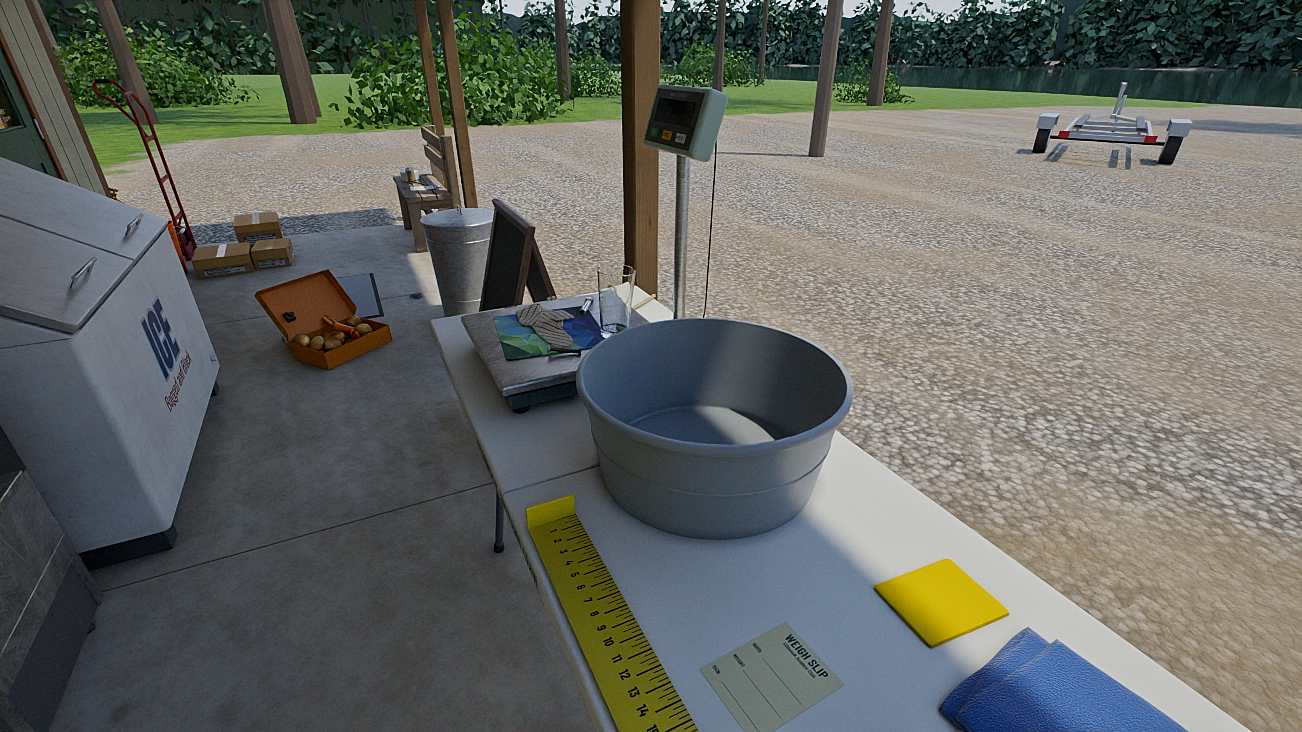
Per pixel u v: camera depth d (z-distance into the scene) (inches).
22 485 56.81
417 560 74.14
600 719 26.92
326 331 128.02
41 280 64.55
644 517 37.66
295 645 63.48
